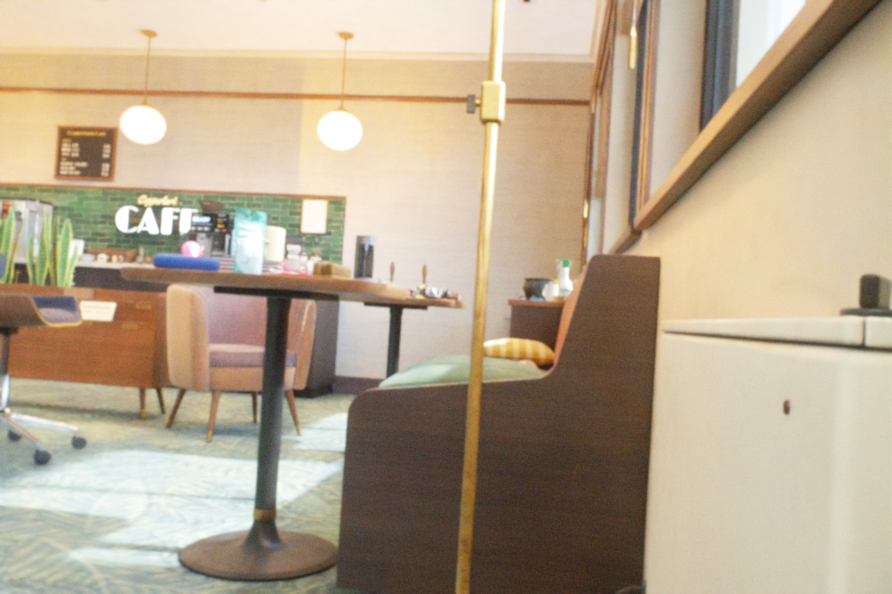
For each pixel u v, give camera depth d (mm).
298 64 6250
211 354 3708
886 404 309
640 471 1513
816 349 350
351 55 6164
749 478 443
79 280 5809
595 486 1524
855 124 550
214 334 4149
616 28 3428
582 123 5918
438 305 3288
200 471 3004
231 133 6311
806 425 352
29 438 2957
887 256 484
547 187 5939
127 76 6455
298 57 6252
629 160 3402
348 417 1598
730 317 901
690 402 640
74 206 6474
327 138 5661
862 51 545
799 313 650
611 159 3413
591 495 1524
